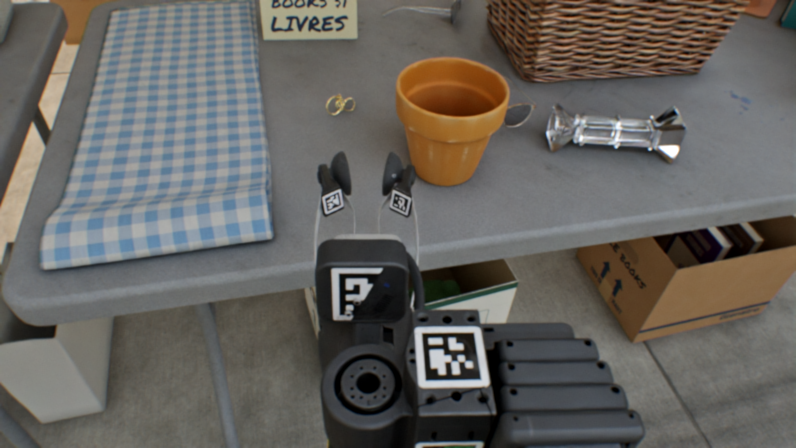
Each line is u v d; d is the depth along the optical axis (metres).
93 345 1.254
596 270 1.600
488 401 0.231
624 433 0.225
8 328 1.173
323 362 0.361
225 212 0.655
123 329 1.431
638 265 1.408
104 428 1.249
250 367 1.376
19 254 0.640
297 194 0.736
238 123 0.824
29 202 0.701
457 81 0.766
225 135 0.803
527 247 0.724
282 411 1.301
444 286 1.376
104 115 0.826
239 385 1.341
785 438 1.319
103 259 0.627
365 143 0.820
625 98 0.947
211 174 0.743
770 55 1.090
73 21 2.337
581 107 0.920
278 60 0.972
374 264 0.313
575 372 0.247
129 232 0.636
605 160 0.824
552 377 0.245
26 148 1.909
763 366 1.457
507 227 0.714
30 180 1.799
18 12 1.088
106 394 1.305
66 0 2.274
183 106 0.850
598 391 0.239
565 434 0.223
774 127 0.911
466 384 0.236
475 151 0.716
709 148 0.860
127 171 0.741
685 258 1.561
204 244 0.648
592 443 0.226
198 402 1.305
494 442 0.238
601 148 0.844
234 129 0.814
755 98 0.972
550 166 0.806
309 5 1.003
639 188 0.783
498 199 0.751
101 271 0.630
